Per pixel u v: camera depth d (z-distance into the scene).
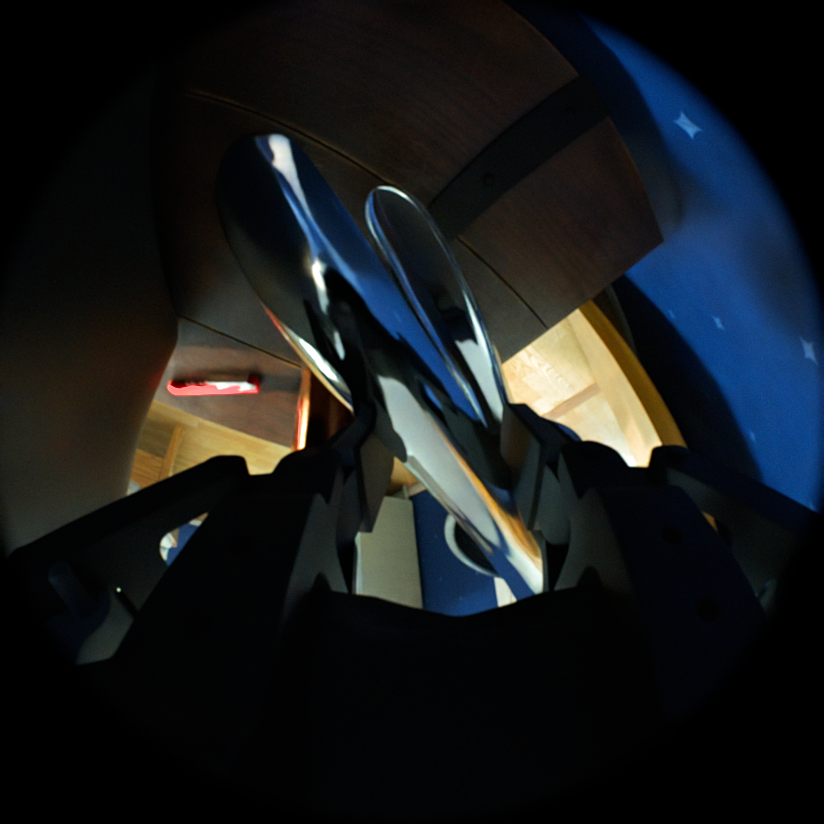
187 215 0.126
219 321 0.203
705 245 0.137
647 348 0.695
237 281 0.178
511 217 0.158
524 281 0.201
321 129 0.104
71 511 0.056
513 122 0.103
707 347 0.259
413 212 0.094
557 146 0.110
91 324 0.074
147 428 1.151
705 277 0.172
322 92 0.084
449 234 0.167
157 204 0.110
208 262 0.159
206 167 0.104
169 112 0.060
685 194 0.114
